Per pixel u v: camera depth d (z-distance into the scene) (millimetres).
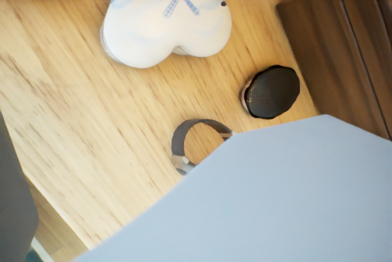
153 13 205
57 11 228
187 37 217
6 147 98
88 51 240
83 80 242
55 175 246
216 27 226
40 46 228
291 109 317
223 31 230
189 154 285
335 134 50
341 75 268
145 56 213
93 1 235
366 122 277
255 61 293
